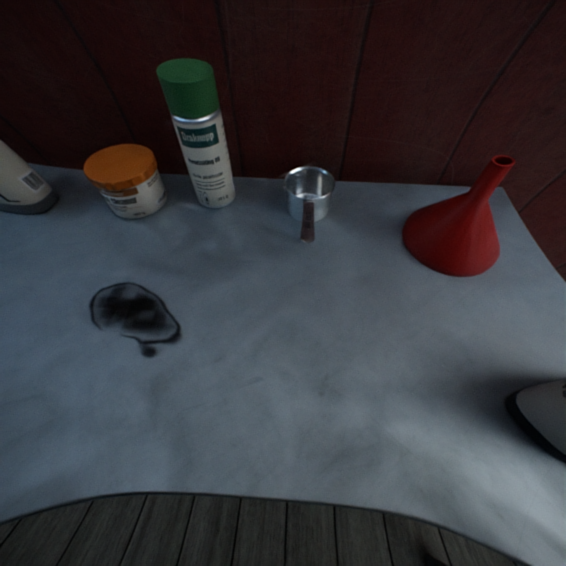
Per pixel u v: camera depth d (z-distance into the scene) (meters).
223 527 0.876
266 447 0.293
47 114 0.517
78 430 0.304
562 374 0.338
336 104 0.460
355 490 0.273
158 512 0.900
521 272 0.417
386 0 0.373
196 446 0.293
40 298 0.394
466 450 0.292
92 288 0.403
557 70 0.435
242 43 0.406
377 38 0.394
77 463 0.289
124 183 0.421
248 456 0.288
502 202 0.503
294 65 0.421
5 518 0.278
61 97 0.492
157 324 0.371
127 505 0.913
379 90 0.440
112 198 0.445
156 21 0.403
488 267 0.410
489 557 0.878
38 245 0.447
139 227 0.470
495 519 0.270
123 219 0.480
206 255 0.436
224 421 0.307
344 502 0.268
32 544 0.906
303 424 0.305
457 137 0.490
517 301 0.390
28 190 0.459
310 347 0.353
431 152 0.514
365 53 0.406
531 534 0.269
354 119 0.477
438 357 0.346
